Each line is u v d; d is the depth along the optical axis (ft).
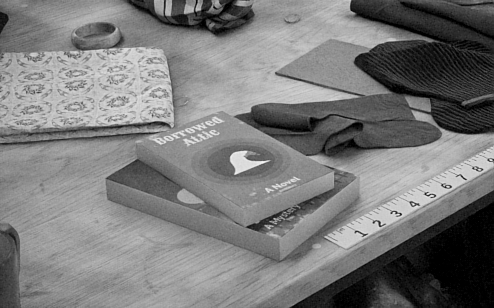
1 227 3.117
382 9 5.147
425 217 3.746
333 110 4.371
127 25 5.192
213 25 5.071
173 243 3.559
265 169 3.672
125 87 4.470
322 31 5.107
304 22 5.206
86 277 3.397
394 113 4.341
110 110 4.337
